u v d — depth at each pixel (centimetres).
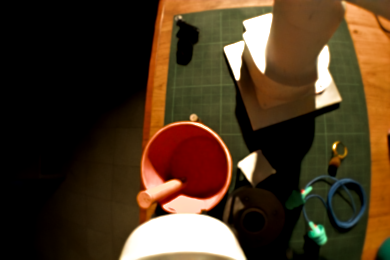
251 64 29.9
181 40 36.8
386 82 28.9
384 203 25.5
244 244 25.7
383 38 30.1
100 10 154.1
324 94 30.7
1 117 93.6
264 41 26.9
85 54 171.5
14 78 188.5
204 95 36.9
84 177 146.5
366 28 31.5
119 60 158.1
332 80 30.7
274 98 31.8
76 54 175.6
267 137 32.9
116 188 137.7
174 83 38.8
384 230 24.3
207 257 5.9
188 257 5.8
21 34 187.9
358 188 27.2
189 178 34.1
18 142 107.2
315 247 27.4
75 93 165.0
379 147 27.7
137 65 152.2
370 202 26.4
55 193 152.5
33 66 198.0
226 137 34.6
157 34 42.7
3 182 182.7
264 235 25.3
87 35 176.9
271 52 24.3
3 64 167.5
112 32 167.5
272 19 19.5
